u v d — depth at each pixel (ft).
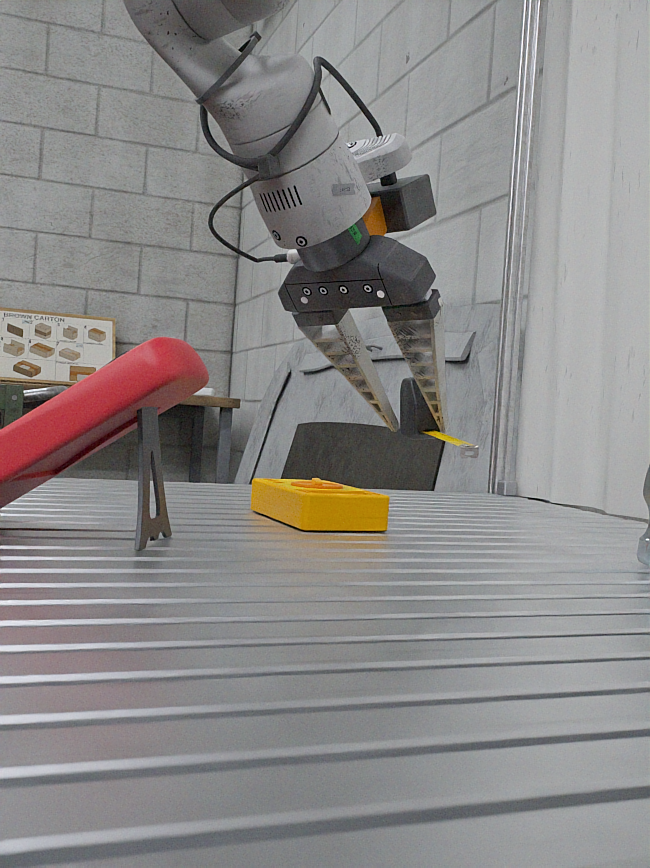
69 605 1.227
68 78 11.348
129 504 2.411
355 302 2.092
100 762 0.688
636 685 1.006
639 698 0.947
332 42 8.838
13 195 11.185
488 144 5.702
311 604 1.304
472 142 5.910
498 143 5.580
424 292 2.011
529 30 3.572
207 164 11.989
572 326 3.378
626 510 3.053
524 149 3.591
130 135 11.634
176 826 0.593
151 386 1.621
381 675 0.969
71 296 11.474
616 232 3.183
